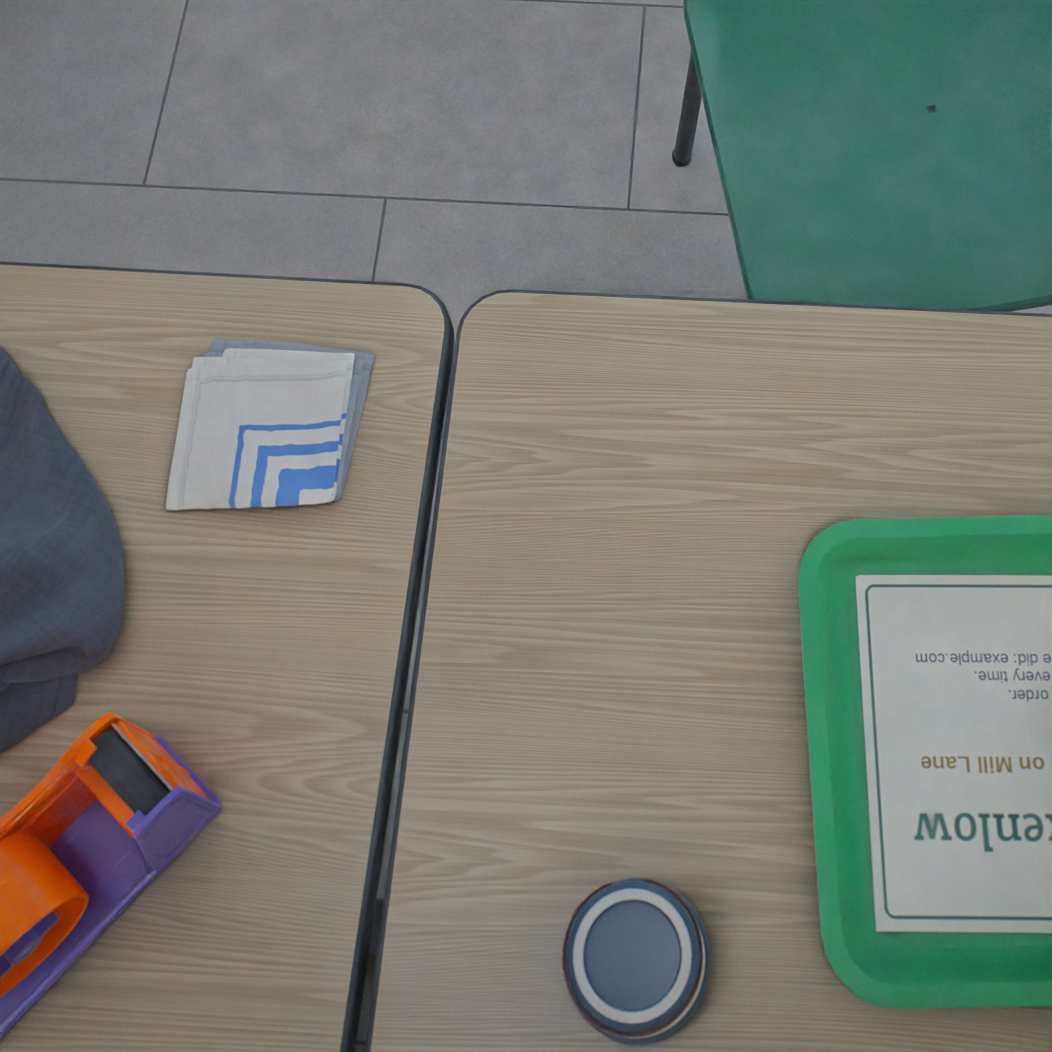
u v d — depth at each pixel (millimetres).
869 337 1102
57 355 1103
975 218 1465
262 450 1061
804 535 1040
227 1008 921
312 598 1025
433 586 1027
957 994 903
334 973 929
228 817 967
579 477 1059
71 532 1028
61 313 1117
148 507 1053
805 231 1459
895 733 980
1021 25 1560
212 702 997
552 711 992
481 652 1008
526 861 954
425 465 1064
